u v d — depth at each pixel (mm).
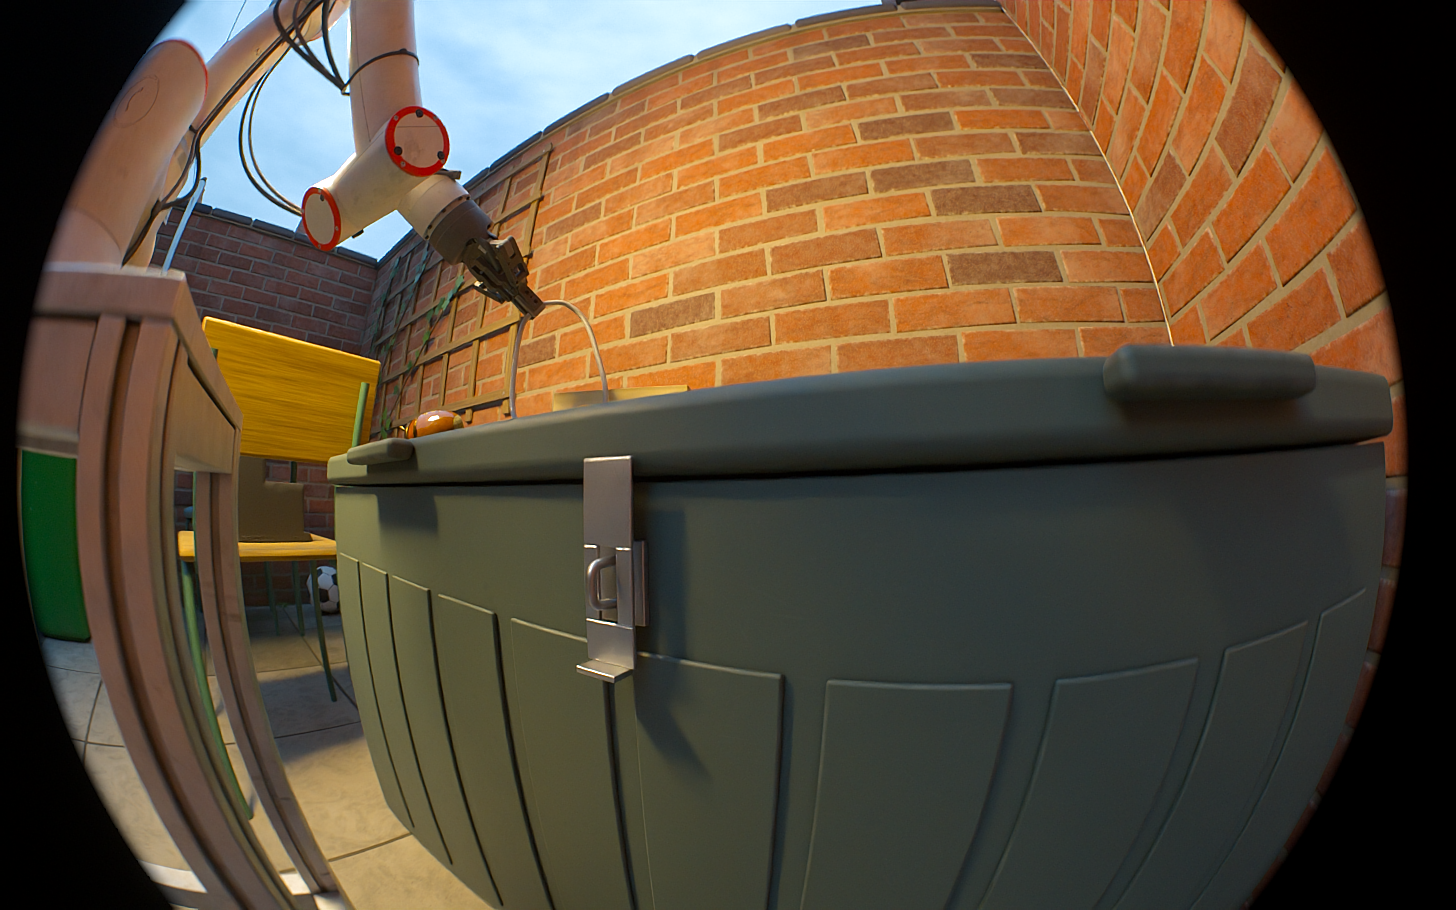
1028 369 145
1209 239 267
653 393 533
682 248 920
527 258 1165
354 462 362
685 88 974
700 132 933
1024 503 151
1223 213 211
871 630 176
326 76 183
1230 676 80
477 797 297
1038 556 147
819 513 191
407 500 360
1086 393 131
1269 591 75
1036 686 139
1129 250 494
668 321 919
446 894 318
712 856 193
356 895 233
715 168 902
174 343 60
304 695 722
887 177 720
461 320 1316
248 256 1134
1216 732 76
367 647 417
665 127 988
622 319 978
